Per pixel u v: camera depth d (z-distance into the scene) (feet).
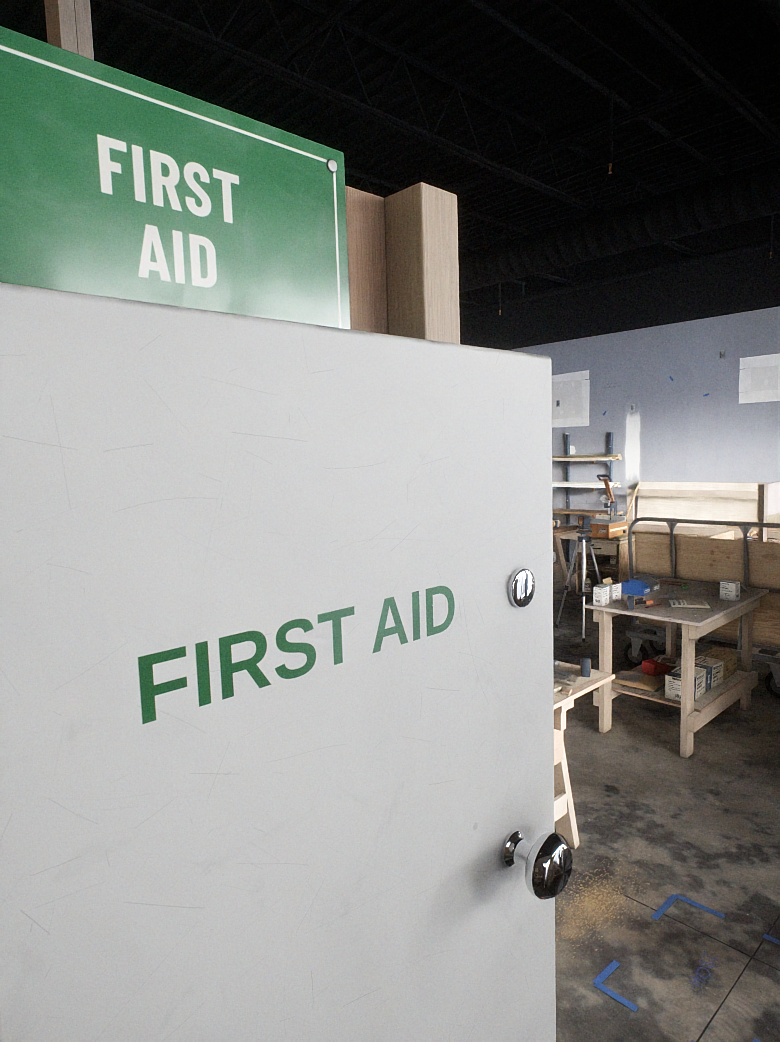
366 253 1.554
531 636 1.241
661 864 9.270
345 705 0.934
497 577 1.160
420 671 1.037
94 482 0.683
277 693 0.853
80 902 0.696
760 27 15.123
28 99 1.050
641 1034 6.609
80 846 0.693
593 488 30.611
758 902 8.447
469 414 1.085
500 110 18.035
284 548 0.849
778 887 8.719
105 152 1.134
